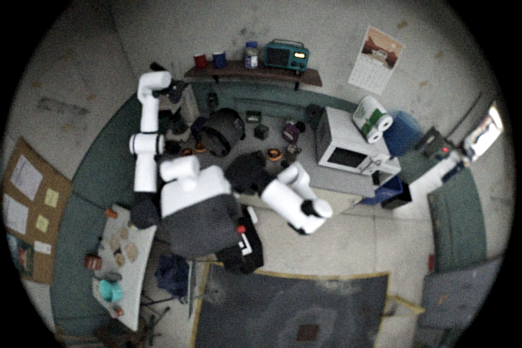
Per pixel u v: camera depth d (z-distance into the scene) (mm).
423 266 1216
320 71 806
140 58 775
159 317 1036
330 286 1318
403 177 1497
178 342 894
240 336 1034
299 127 1136
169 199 452
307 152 1061
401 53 449
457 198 1027
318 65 772
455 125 550
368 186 933
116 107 864
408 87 619
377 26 390
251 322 1133
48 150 299
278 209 477
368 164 861
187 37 679
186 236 369
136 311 583
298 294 1296
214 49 774
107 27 350
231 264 636
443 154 764
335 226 1673
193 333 999
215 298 1258
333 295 1259
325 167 1002
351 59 658
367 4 295
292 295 1293
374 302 1127
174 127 952
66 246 424
